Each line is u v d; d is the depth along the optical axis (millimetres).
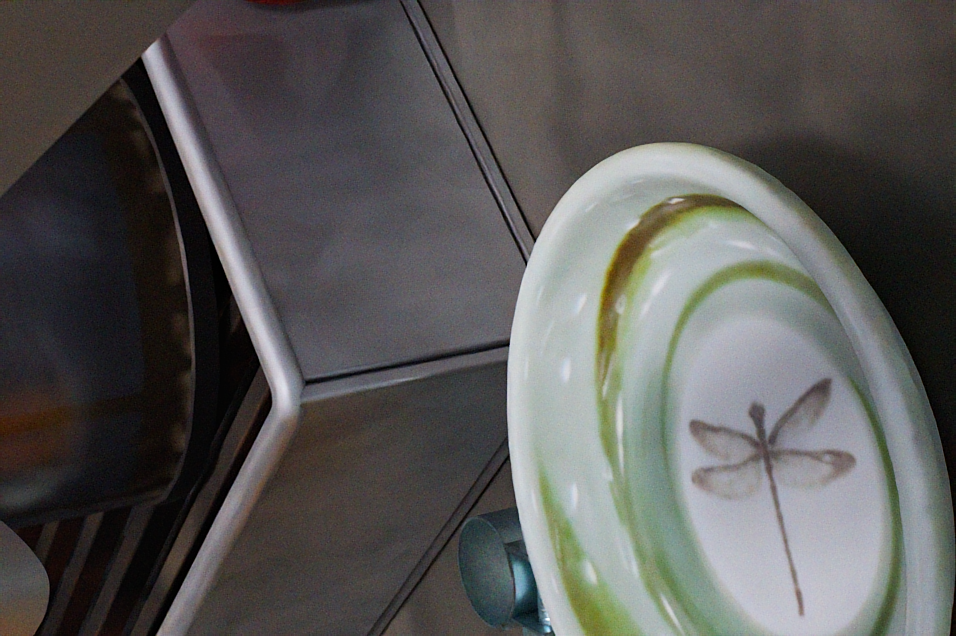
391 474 349
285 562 365
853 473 259
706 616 291
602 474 306
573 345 303
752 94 287
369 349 321
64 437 371
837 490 262
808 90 275
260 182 335
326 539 363
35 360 363
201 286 376
